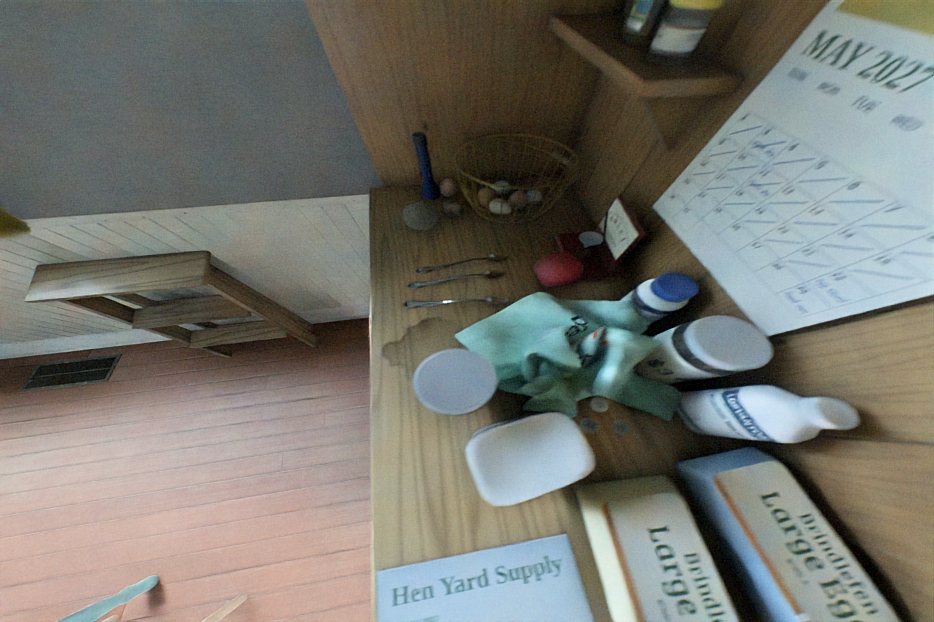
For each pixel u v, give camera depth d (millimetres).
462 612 278
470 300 474
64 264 773
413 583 289
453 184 614
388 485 338
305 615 853
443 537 312
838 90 219
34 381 1232
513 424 274
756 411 279
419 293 497
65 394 1204
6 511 980
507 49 446
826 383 271
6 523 962
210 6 370
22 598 863
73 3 351
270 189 651
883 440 243
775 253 283
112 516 977
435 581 290
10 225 563
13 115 450
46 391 1209
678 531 267
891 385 230
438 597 283
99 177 567
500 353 415
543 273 461
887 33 191
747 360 285
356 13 383
